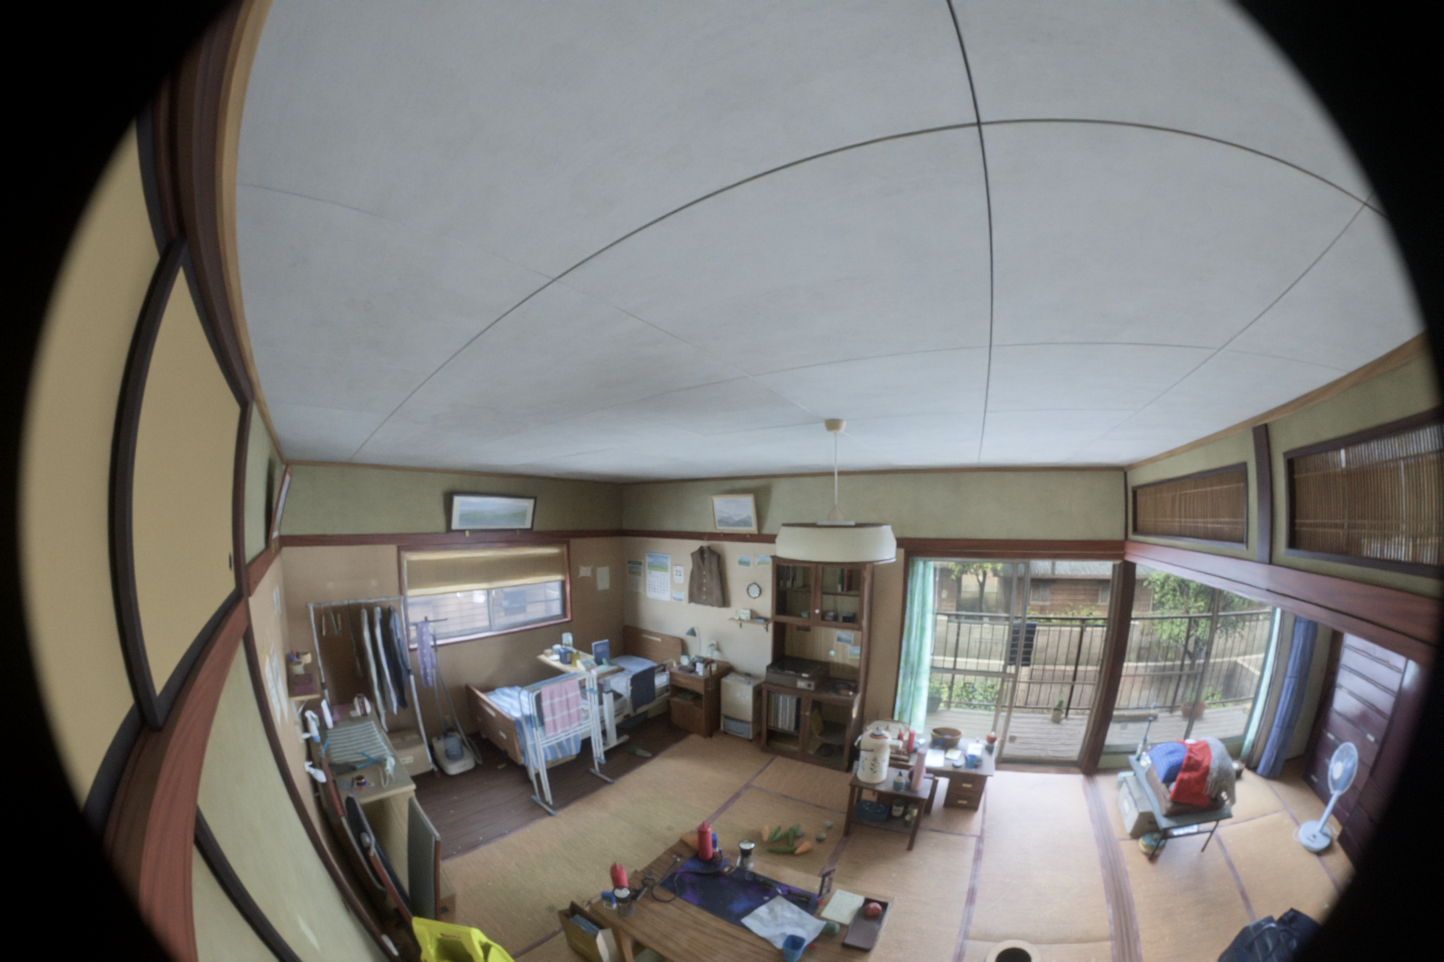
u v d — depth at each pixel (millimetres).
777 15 151
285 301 363
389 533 2487
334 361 650
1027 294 511
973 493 2760
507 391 1097
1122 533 2115
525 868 1621
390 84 131
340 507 2133
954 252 451
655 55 190
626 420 1560
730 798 2575
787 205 403
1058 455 1964
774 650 3361
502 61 161
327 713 1419
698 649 4091
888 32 152
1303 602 356
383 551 2438
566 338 776
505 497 3315
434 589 2830
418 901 925
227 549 466
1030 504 2523
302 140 126
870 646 3167
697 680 3524
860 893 1034
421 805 1878
